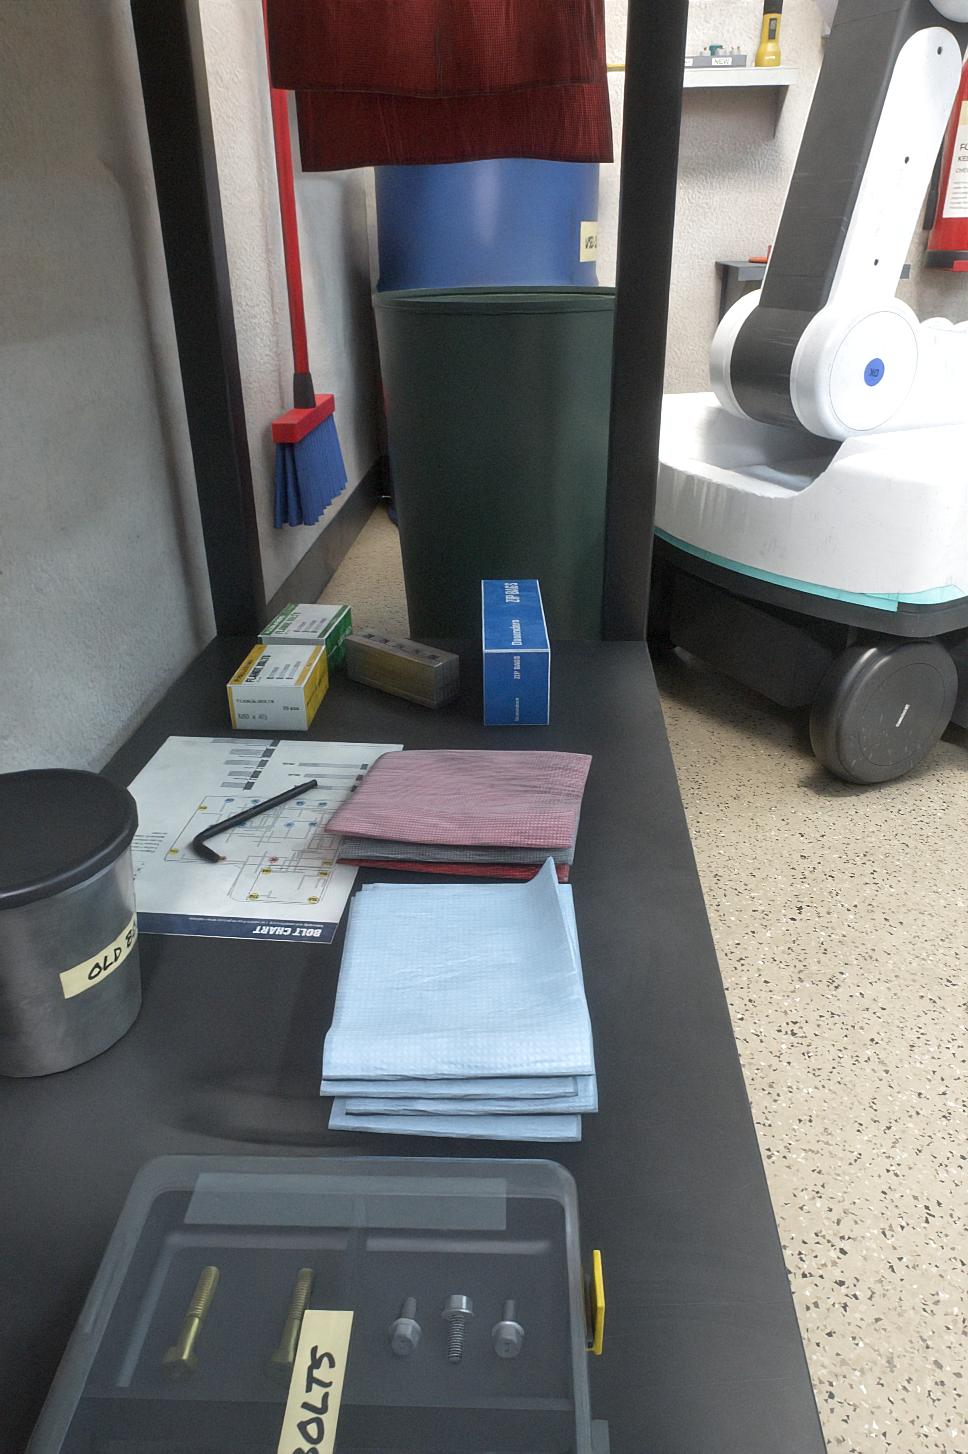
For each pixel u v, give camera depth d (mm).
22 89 779
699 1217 468
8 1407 396
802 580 1113
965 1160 709
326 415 1619
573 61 974
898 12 1014
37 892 486
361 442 2205
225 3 1250
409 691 978
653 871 718
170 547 1102
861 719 1106
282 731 927
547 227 1888
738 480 1185
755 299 1207
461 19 965
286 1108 529
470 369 1132
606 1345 415
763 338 1161
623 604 1102
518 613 982
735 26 2019
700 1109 525
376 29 975
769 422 1230
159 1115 526
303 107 1037
